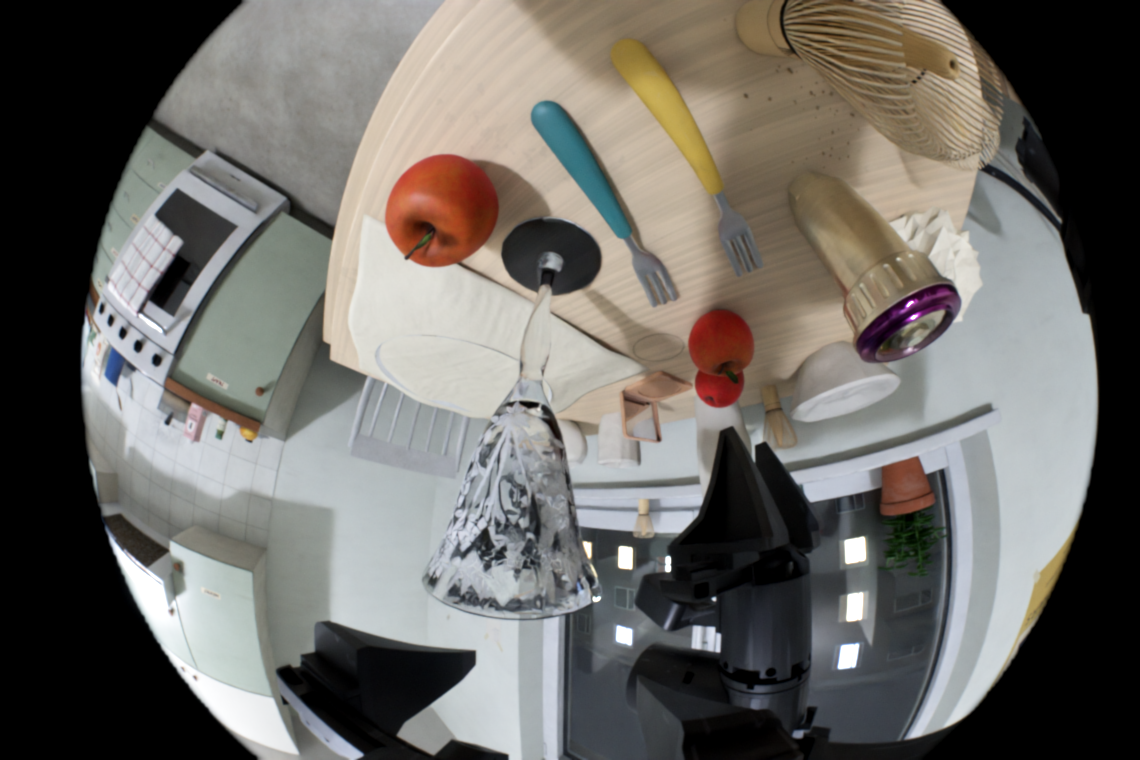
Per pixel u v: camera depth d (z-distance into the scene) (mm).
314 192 574
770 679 64
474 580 66
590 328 260
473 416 487
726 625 99
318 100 293
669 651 121
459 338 240
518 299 219
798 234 140
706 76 69
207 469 367
